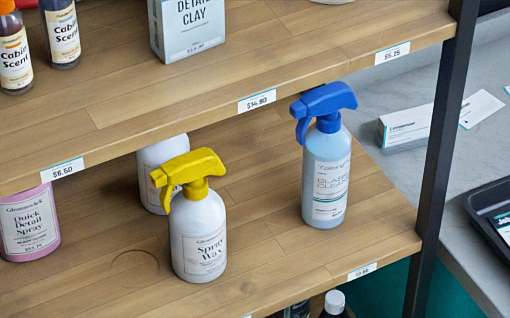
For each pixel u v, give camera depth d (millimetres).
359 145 1725
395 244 1591
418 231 1598
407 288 1694
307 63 1275
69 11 1217
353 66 1289
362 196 1654
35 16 1332
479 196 1666
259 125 1755
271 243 1593
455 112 1430
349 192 1659
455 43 1344
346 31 1314
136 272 1557
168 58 1268
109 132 1200
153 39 1275
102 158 1195
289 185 1669
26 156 1175
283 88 1257
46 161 1170
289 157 1708
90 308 1515
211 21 1268
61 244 1591
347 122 1818
